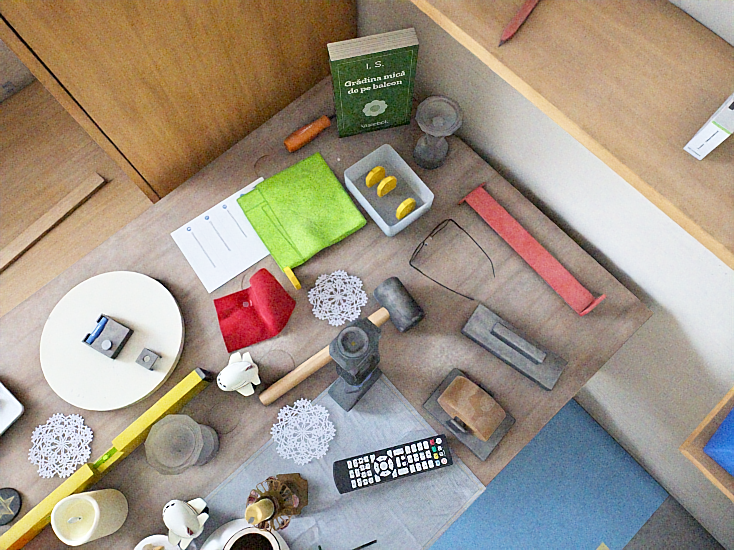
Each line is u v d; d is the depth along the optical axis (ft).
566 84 1.770
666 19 1.851
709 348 3.048
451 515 2.727
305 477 2.794
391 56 2.827
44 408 2.929
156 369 2.925
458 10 1.875
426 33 3.136
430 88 3.510
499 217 3.228
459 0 1.890
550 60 1.802
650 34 1.831
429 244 3.213
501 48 1.820
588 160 2.774
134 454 2.846
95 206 6.047
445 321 3.058
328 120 3.406
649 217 2.704
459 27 1.852
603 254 3.240
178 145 3.301
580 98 1.751
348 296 3.107
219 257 3.197
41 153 6.278
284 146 3.444
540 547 4.898
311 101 3.553
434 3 1.887
